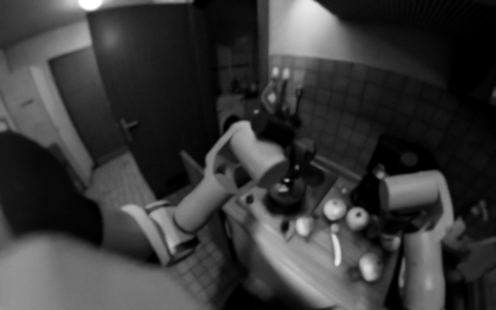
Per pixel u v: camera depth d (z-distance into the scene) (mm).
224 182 286
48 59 1068
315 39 587
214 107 1764
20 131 893
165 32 1013
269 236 551
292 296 645
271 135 252
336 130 732
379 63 451
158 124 1382
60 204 76
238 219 618
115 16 695
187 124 1603
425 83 350
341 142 738
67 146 1506
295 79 767
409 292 136
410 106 428
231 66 2462
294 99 833
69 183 99
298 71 731
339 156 780
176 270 1124
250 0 1997
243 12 2056
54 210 67
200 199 274
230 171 320
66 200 84
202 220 286
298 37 637
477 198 283
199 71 1430
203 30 1229
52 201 69
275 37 720
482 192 263
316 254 480
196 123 1672
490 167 226
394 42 369
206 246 1323
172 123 1480
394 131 517
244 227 593
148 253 210
